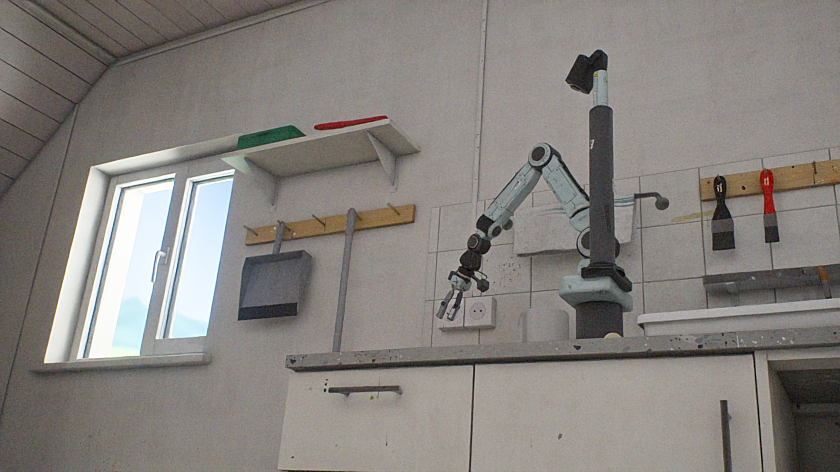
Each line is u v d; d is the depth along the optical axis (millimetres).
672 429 1289
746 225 1941
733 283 1825
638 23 2299
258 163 2694
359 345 2377
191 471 2521
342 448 1578
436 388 1523
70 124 3560
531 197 2262
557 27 2436
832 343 1203
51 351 3101
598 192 1661
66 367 2930
